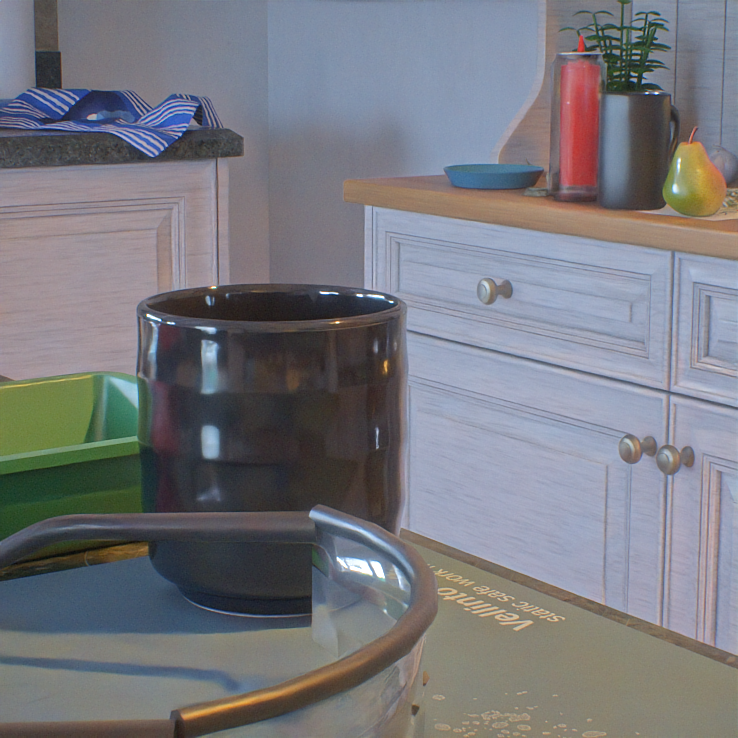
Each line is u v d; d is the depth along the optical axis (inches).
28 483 23.07
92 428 28.01
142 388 20.88
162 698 18.51
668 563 83.79
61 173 105.71
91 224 107.46
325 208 136.19
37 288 105.86
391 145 128.69
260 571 20.40
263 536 18.90
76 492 23.53
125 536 19.19
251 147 140.87
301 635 20.39
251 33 139.40
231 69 138.91
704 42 102.74
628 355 84.59
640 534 85.31
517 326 91.04
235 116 139.70
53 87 130.23
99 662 19.52
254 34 139.56
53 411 27.61
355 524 18.27
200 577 20.62
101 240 107.65
